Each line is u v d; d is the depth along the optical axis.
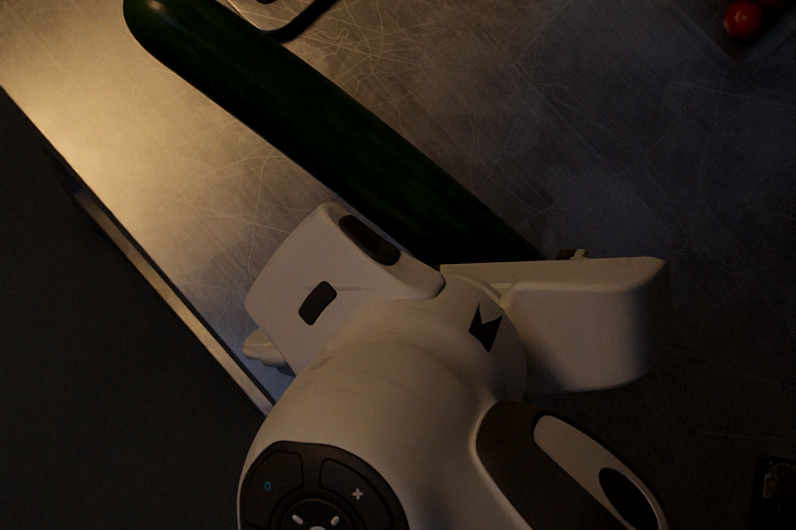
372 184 0.825
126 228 1.074
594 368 0.734
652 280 0.741
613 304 0.724
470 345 0.658
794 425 1.056
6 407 1.940
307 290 0.699
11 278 1.979
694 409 1.057
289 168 1.087
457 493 0.574
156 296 1.980
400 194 0.825
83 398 1.946
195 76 0.823
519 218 1.084
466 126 1.099
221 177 1.084
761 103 1.110
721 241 1.085
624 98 1.107
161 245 1.071
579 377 0.737
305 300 0.699
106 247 1.992
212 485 1.926
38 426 1.936
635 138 1.101
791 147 1.103
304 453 0.563
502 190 1.089
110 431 1.938
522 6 1.121
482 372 0.656
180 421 1.943
